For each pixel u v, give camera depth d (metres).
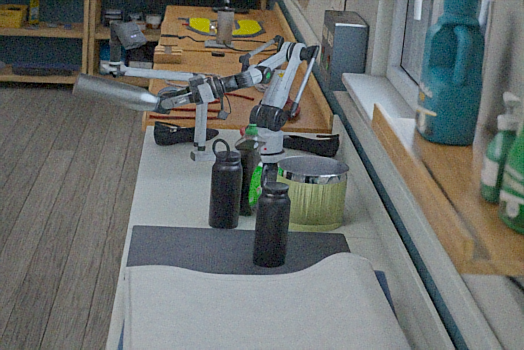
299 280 2.279
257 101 4.187
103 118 7.060
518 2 1.782
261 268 2.487
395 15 3.095
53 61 8.100
